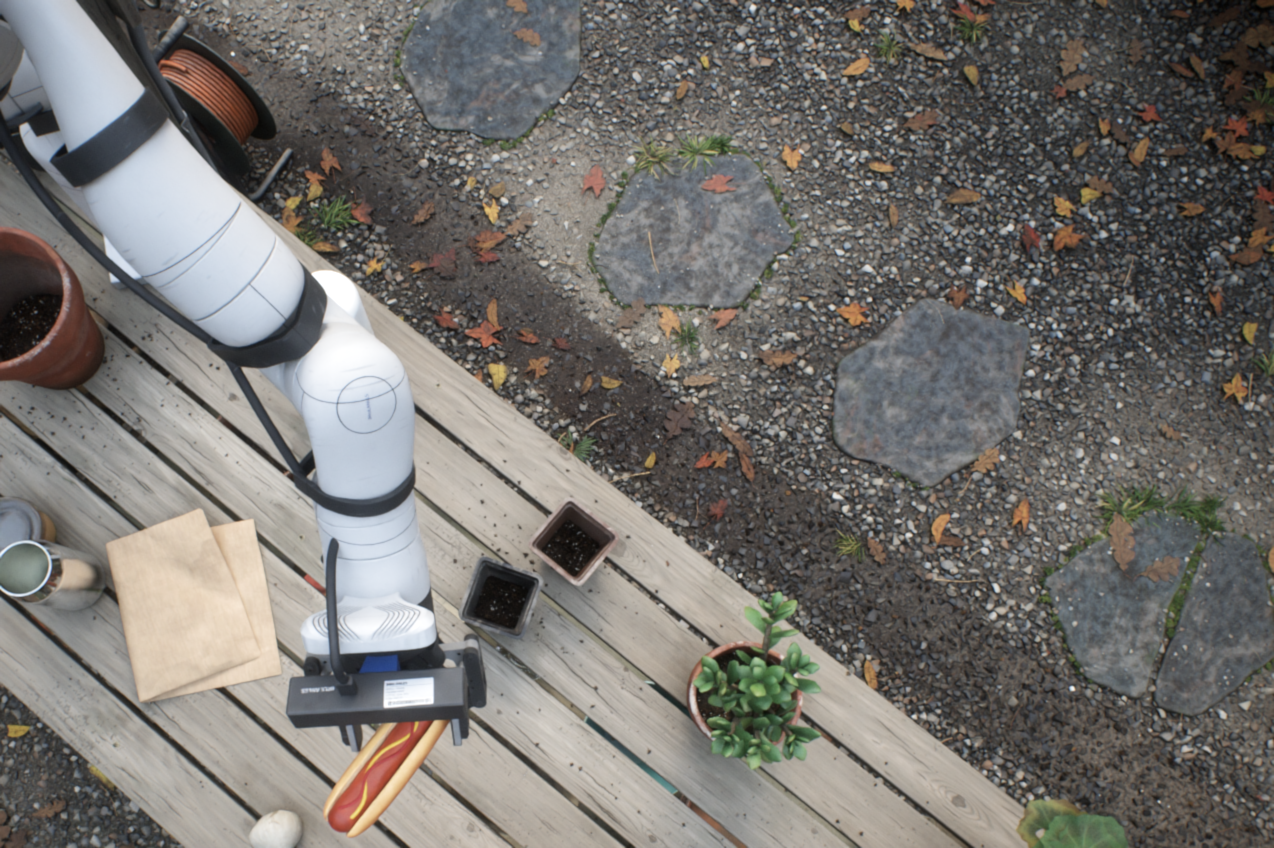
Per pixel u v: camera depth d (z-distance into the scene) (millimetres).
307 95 1951
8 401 998
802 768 933
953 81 1966
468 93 1948
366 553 592
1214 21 1985
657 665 951
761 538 1791
